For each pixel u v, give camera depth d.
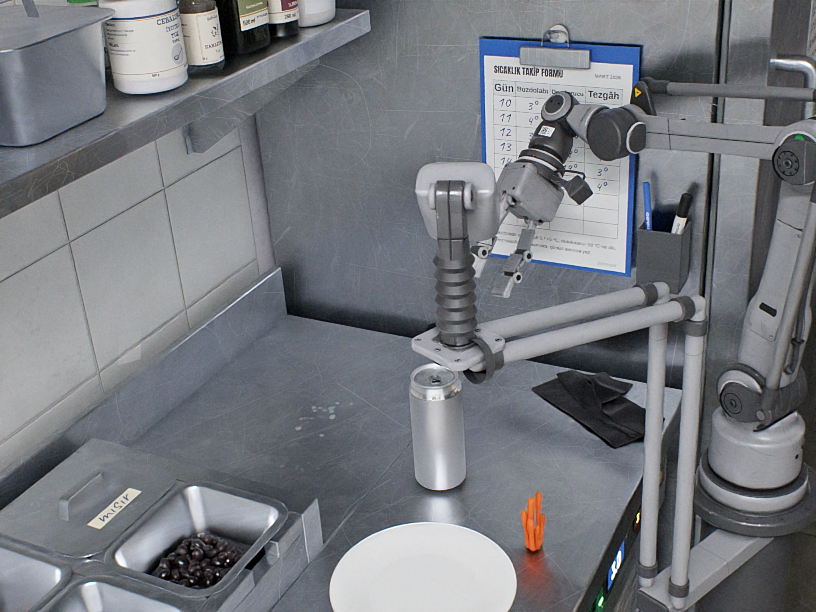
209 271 1.725
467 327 0.900
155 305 1.618
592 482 1.399
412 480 1.427
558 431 1.505
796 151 1.098
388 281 1.777
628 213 1.514
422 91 1.593
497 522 1.341
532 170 1.383
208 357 1.679
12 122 1.044
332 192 1.748
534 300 1.665
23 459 1.368
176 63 1.188
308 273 1.846
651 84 1.360
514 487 1.400
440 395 1.333
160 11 1.157
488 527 1.333
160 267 1.614
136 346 1.594
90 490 1.324
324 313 1.870
